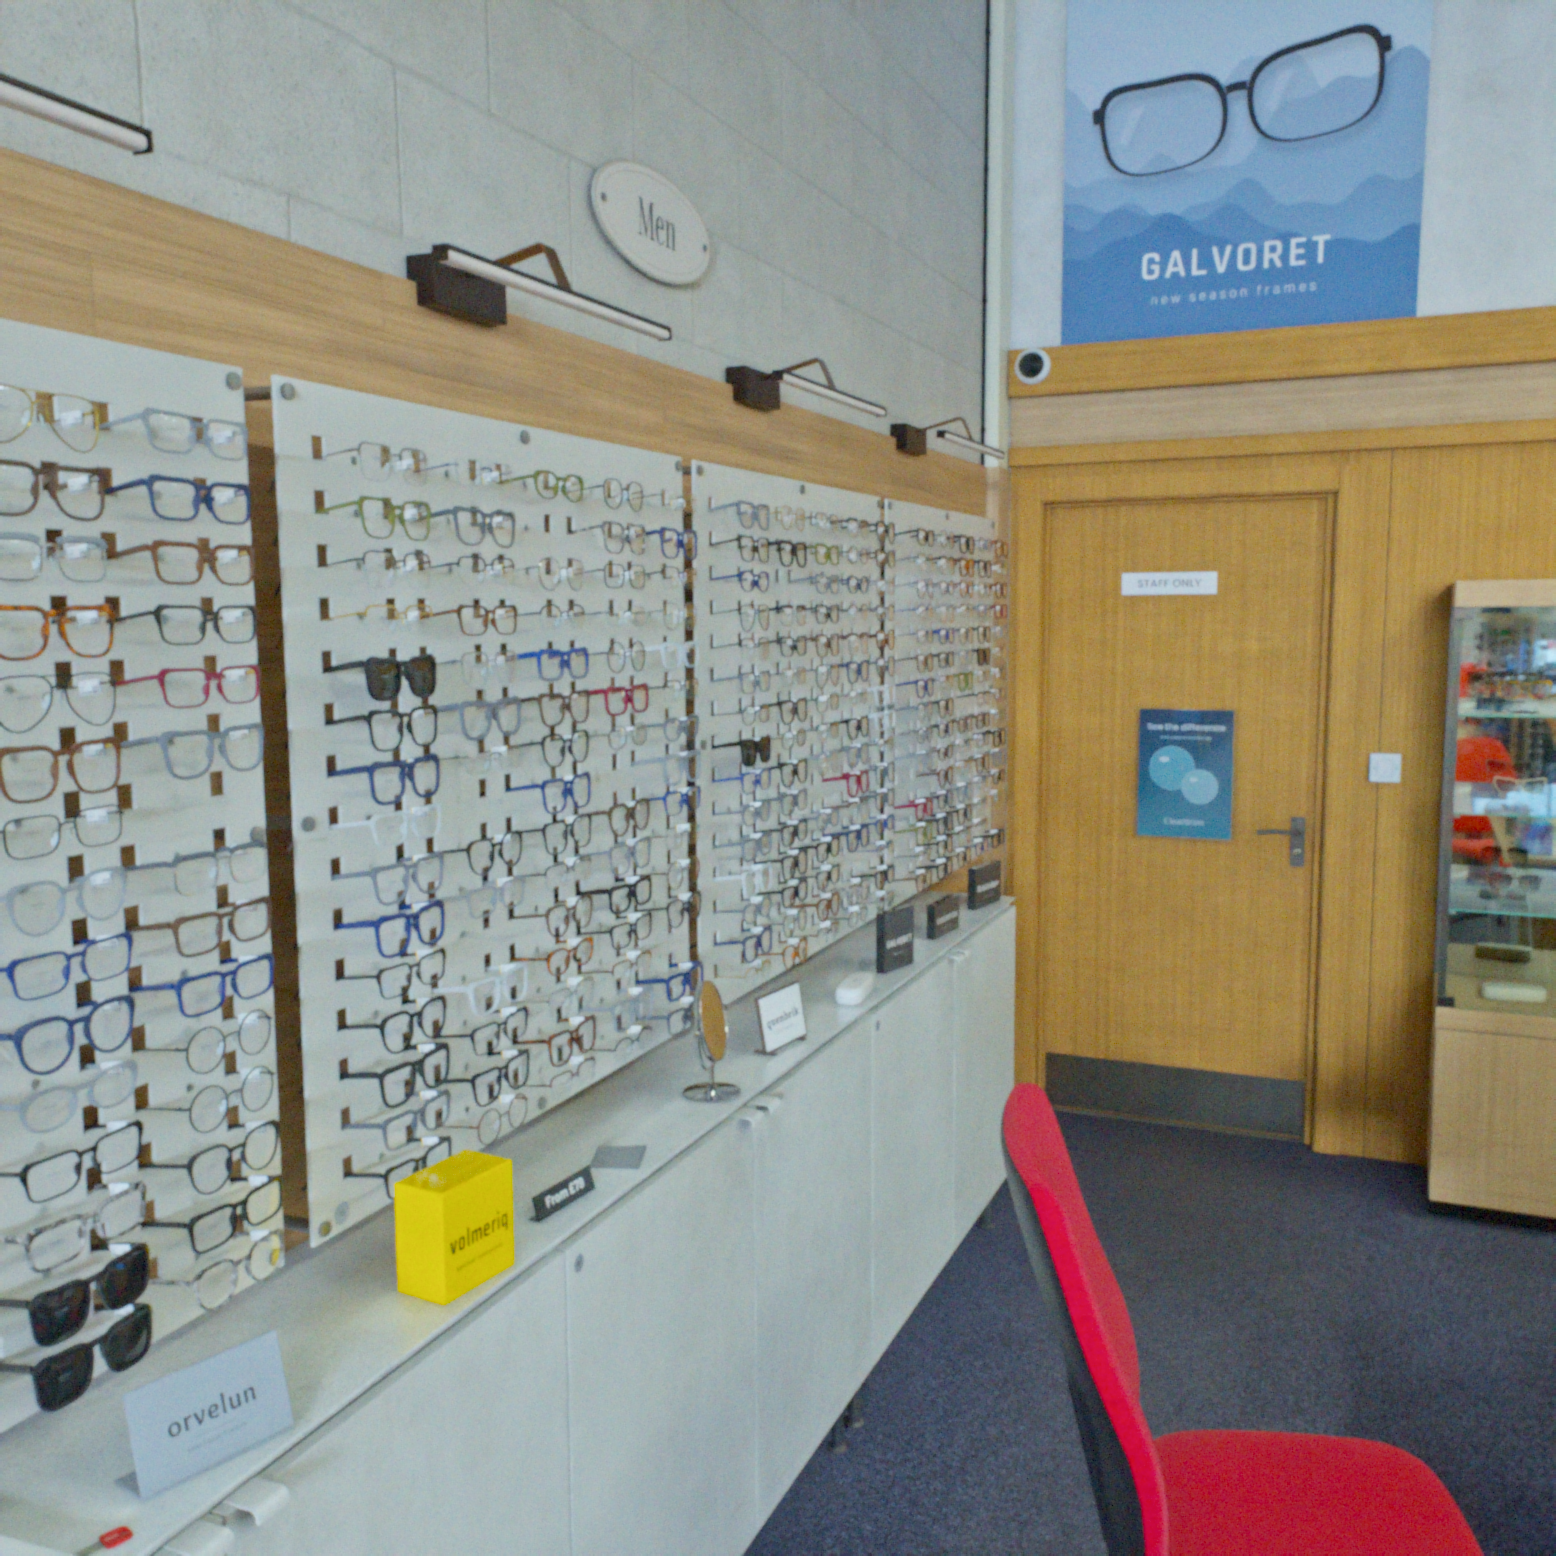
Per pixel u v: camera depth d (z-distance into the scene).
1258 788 4.786
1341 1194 4.418
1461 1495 2.943
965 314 4.555
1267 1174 4.572
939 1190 3.524
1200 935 4.910
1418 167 4.336
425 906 1.816
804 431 3.353
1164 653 4.854
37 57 1.505
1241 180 4.523
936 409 4.323
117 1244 1.449
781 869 3.019
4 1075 1.352
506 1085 2.111
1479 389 4.340
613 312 2.153
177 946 1.456
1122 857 4.982
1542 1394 3.314
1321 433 4.500
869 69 3.695
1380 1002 4.643
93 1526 1.325
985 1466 3.036
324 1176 1.759
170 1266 1.544
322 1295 1.757
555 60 2.379
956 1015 3.602
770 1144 2.548
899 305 3.980
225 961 1.601
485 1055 2.059
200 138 1.704
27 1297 1.386
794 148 3.282
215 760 1.571
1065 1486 2.968
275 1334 1.480
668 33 2.724
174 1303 1.552
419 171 2.071
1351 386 4.470
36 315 1.492
